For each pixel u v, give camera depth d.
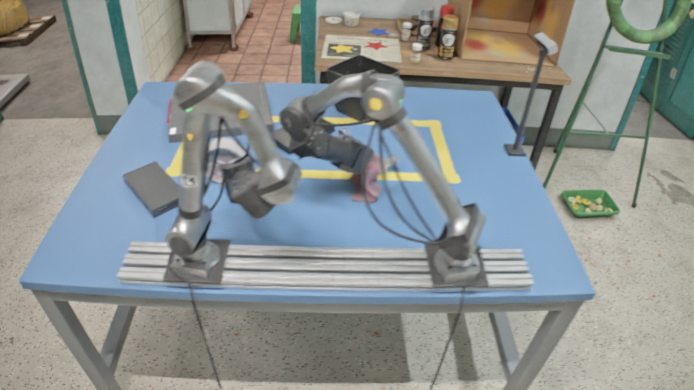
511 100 2.711
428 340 1.794
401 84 0.921
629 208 2.484
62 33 4.129
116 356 1.436
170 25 3.399
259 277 1.044
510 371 1.452
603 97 2.697
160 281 1.032
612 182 2.667
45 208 2.242
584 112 2.766
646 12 2.341
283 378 1.639
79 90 3.227
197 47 3.862
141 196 1.229
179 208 0.936
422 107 1.734
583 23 2.397
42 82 3.325
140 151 1.436
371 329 1.824
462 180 1.401
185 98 0.741
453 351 1.759
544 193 1.373
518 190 1.378
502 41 2.219
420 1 2.330
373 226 1.228
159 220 1.202
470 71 1.926
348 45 2.056
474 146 1.549
